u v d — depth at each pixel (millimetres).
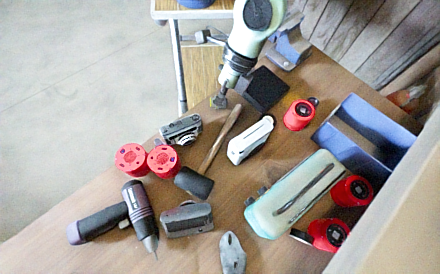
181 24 2120
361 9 1511
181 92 1423
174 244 543
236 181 622
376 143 689
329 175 488
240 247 537
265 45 2077
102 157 1504
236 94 751
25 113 1605
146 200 548
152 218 533
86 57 1866
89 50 1901
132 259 523
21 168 1435
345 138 573
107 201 575
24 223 1300
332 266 171
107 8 2144
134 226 515
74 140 1542
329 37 1817
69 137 1549
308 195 465
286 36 754
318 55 859
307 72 817
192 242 548
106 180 598
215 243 550
